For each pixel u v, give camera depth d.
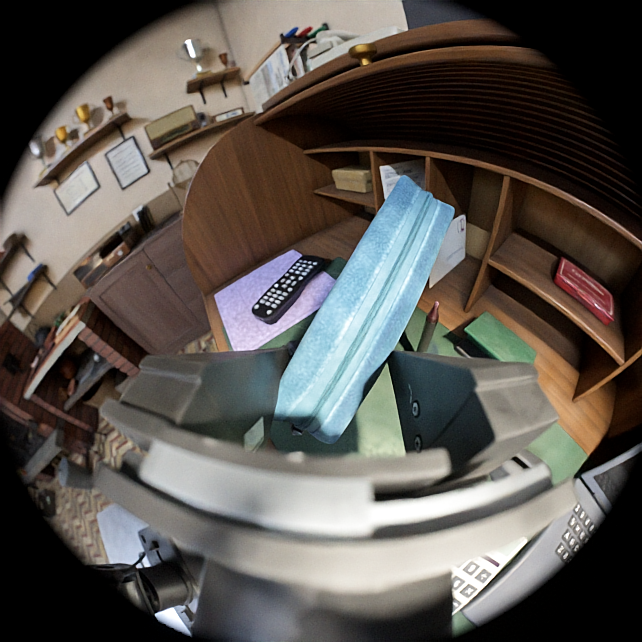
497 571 0.068
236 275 0.541
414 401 0.081
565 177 0.149
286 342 0.363
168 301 1.201
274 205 0.486
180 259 1.107
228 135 0.317
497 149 0.227
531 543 0.074
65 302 0.875
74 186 0.573
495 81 0.076
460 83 0.112
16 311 0.499
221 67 0.672
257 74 0.491
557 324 0.253
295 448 0.245
